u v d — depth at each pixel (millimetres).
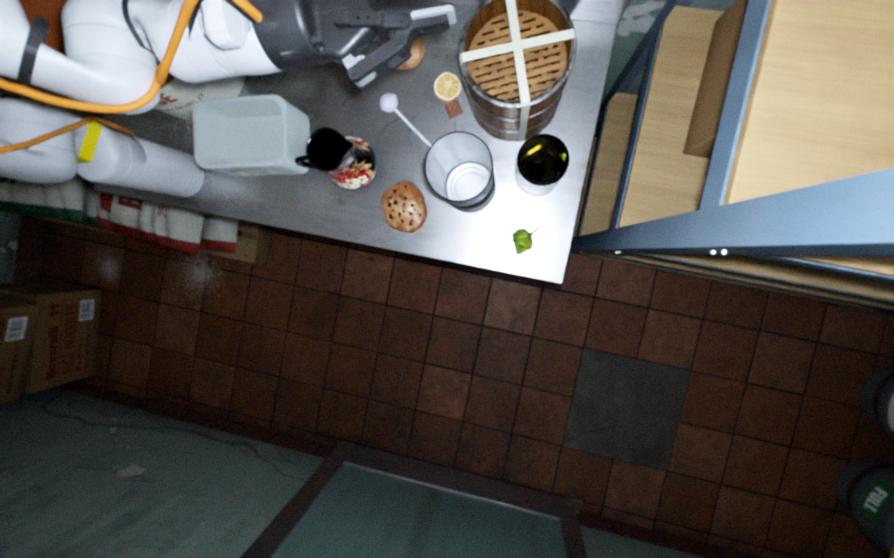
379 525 1340
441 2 798
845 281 683
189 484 1405
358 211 838
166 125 880
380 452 1755
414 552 1255
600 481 1679
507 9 590
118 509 1241
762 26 366
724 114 403
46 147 575
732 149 374
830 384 1558
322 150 723
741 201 337
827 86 351
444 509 1482
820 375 1561
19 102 559
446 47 801
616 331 1643
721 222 363
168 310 1875
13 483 1262
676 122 702
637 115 743
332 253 1769
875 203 211
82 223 1695
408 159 821
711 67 658
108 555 1085
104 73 380
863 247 225
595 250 894
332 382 1797
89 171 679
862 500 1418
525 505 1581
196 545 1168
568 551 1374
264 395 1838
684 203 707
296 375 1815
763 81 357
